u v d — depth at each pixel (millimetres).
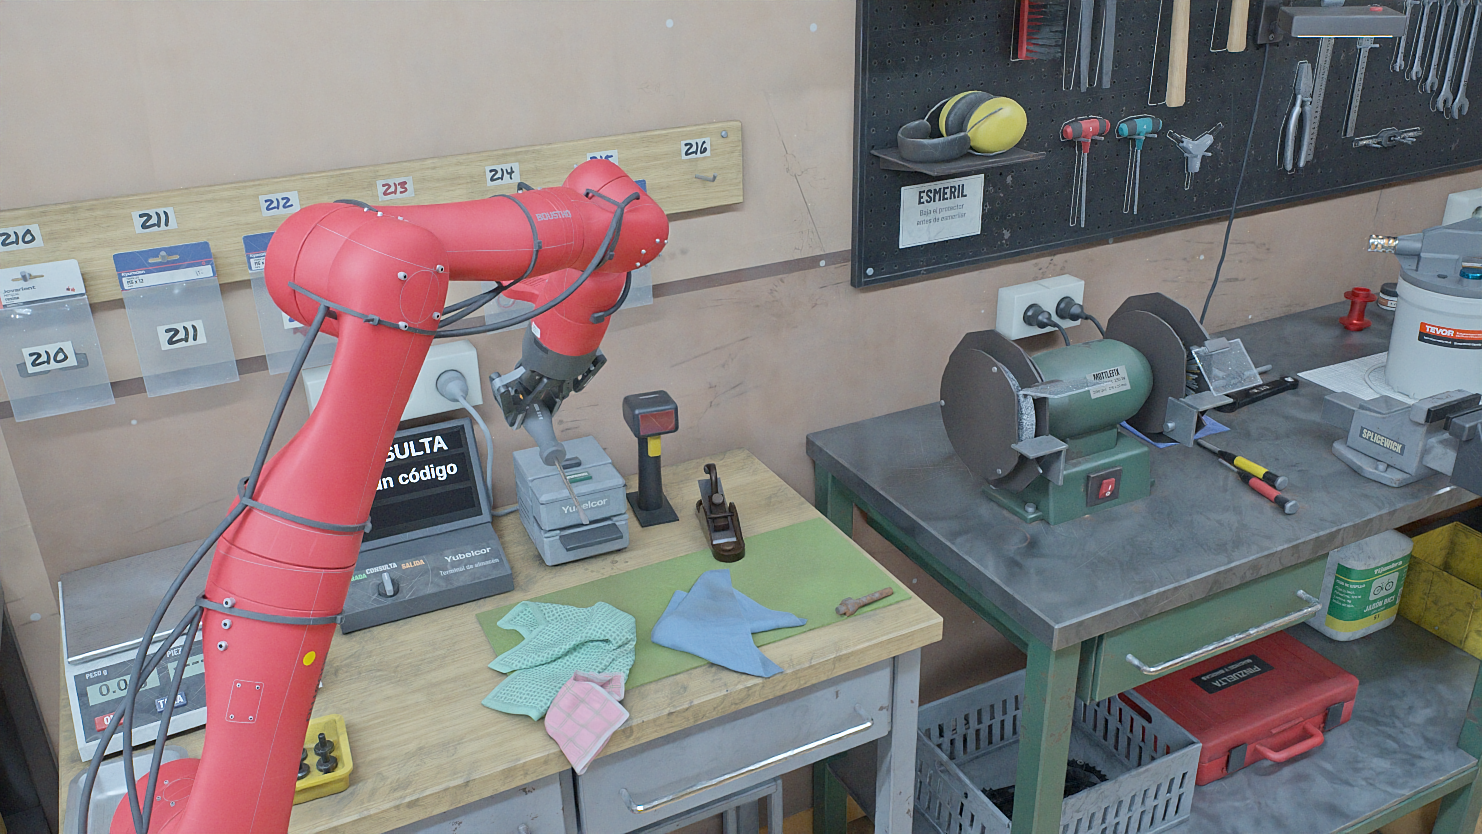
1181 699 2254
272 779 841
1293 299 2487
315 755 1324
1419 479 1832
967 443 1731
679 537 1728
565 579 1635
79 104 1385
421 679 1445
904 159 1810
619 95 1671
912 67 1847
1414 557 2583
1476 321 1986
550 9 1585
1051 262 2148
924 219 1961
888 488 1846
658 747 1413
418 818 1279
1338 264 2510
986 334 1679
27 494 1516
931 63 1860
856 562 1652
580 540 1626
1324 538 1710
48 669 1609
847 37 1798
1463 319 1990
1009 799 2096
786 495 1833
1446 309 1992
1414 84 2381
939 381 2133
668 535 1734
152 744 1351
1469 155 2541
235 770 821
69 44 1360
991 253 2054
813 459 2018
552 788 1363
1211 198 2244
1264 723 2197
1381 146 2405
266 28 1443
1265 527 1719
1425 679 2449
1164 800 2054
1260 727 2195
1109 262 2212
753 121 1779
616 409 1855
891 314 2029
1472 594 2484
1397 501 1778
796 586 1602
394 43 1513
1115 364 1718
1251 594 1694
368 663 1476
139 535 1597
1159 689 2279
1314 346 2317
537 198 985
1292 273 2455
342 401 803
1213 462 1900
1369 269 2562
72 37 1358
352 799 1265
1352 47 2264
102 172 1421
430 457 1649
